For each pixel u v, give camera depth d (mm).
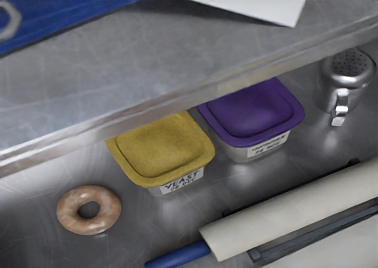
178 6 423
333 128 940
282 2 414
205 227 806
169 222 877
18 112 387
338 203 813
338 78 847
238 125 827
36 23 415
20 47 412
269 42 404
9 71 403
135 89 391
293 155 920
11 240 876
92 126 389
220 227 797
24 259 861
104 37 413
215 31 411
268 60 406
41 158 397
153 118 411
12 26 348
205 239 791
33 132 379
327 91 888
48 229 881
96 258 856
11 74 402
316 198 809
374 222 846
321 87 894
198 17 418
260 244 810
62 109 386
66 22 417
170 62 400
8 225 888
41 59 407
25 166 398
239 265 841
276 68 418
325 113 953
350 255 825
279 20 407
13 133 379
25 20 415
